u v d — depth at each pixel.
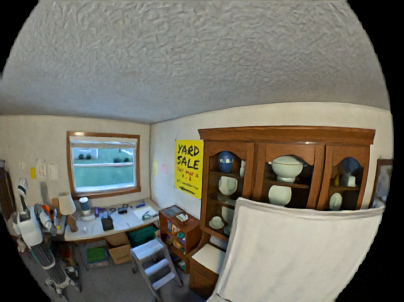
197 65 0.493
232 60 0.425
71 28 0.109
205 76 0.591
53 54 0.139
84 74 0.396
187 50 0.388
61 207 0.631
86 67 0.350
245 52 0.357
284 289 0.166
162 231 1.538
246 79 0.563
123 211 1.585
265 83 0.555
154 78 0.608
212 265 0.731
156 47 0.359
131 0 0.136
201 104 1.090
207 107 1.175
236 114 1.087
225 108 1.161
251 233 0.391
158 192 2.130
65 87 0.422
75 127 1.231
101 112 1.232
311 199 0.370
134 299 0.527
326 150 0.329
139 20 0.216
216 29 0.271
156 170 2.167
